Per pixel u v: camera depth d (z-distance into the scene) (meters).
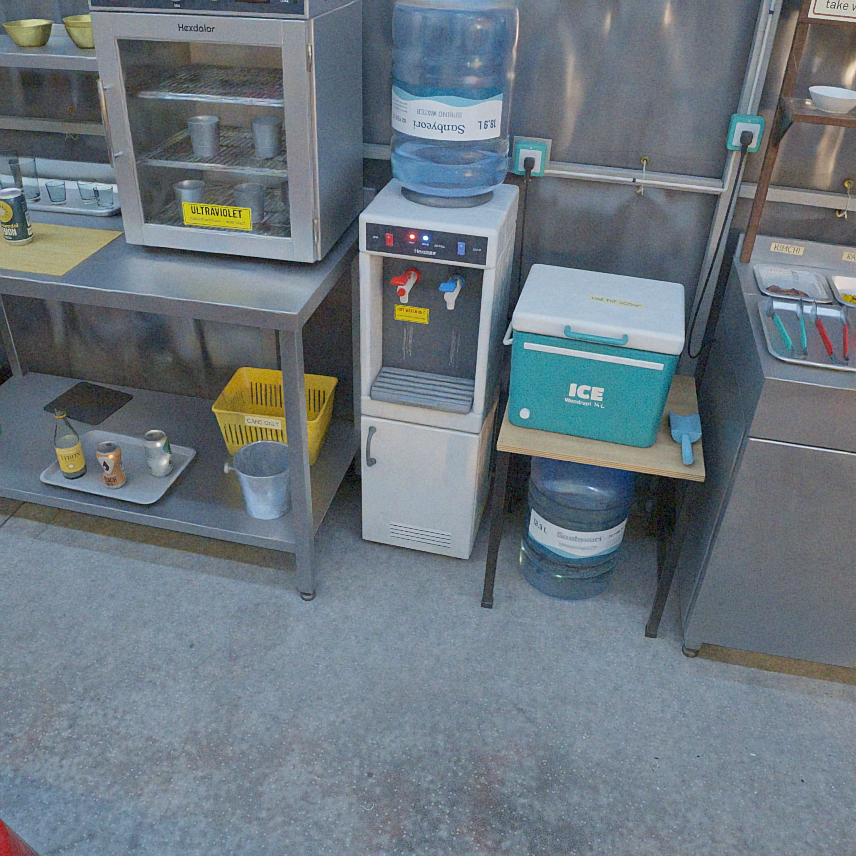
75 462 2.148
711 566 1.735
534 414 1.842
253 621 2.052
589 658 1.987
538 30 1.859
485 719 1.833
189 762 1.715
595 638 2.040
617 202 2.015
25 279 1.715
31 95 2.211
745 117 1.765
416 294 1.949
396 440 2.060
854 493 1.560
